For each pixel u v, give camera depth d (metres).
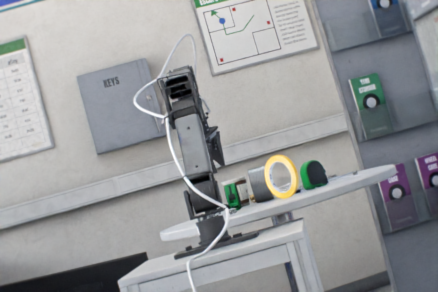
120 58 4.588
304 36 4.734
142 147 4.570
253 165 4.652
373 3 2.945
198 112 2.077
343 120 4.695
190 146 2.018
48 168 4.487
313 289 1.726
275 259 1.735
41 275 4.439
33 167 4.476
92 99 4.452
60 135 4.510
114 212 4.522
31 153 4.467
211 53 4.649
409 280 2.918
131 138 4.467
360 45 2.954
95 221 4.504
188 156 2.000
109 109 4.461
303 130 4.657
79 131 4.527
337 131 4.685
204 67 4.652
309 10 4.765
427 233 2.940
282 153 4.680
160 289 1.757
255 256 1.739
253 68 4.692
